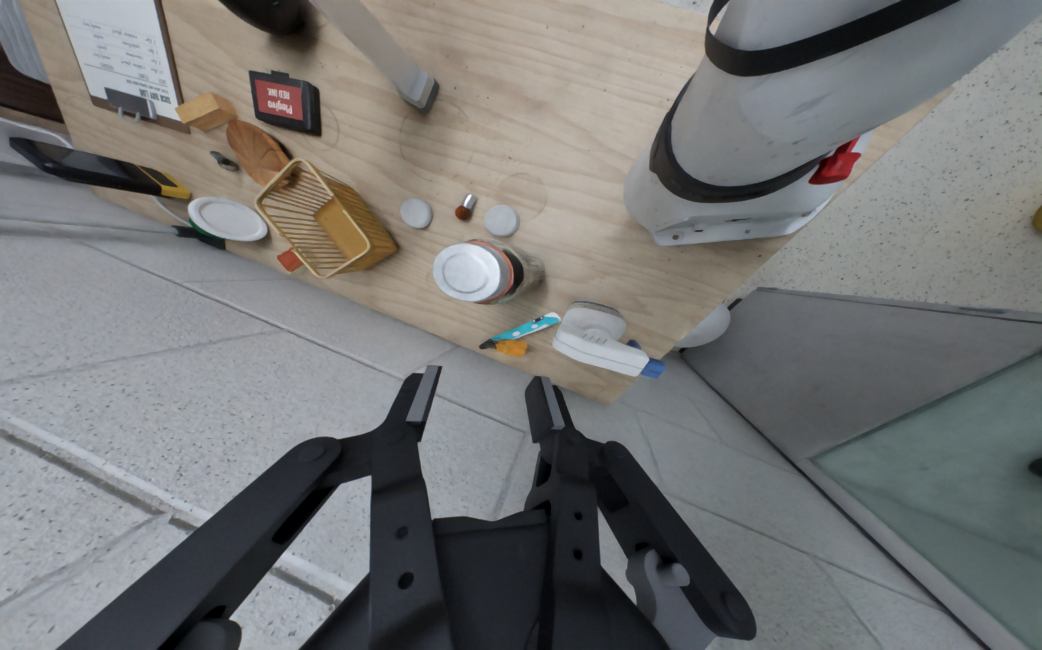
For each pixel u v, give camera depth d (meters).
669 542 0.069
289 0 0.275
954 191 0.782
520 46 0.274
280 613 0.131
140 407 0.197
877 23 0.081
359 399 0.279
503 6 0.263
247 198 0.445
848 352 0.538
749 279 1.014
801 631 0.213
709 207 0.225
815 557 0.296
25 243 0.327
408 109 0.325
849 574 0.290
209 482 0.169
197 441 0.189
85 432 0.171
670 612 0.061
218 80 0.367
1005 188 0.756
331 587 0.145
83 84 0.423
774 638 0.201
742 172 0.158
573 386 0.455
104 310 0.272
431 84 0.297
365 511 0.185
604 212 0.324
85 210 0.469
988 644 0.256
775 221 0.280
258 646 0.120
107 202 0.538
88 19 0.369
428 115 0.323
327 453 0.065
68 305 0.262
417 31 0.289
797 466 0.492
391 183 0.373
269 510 0.052
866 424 0.441
